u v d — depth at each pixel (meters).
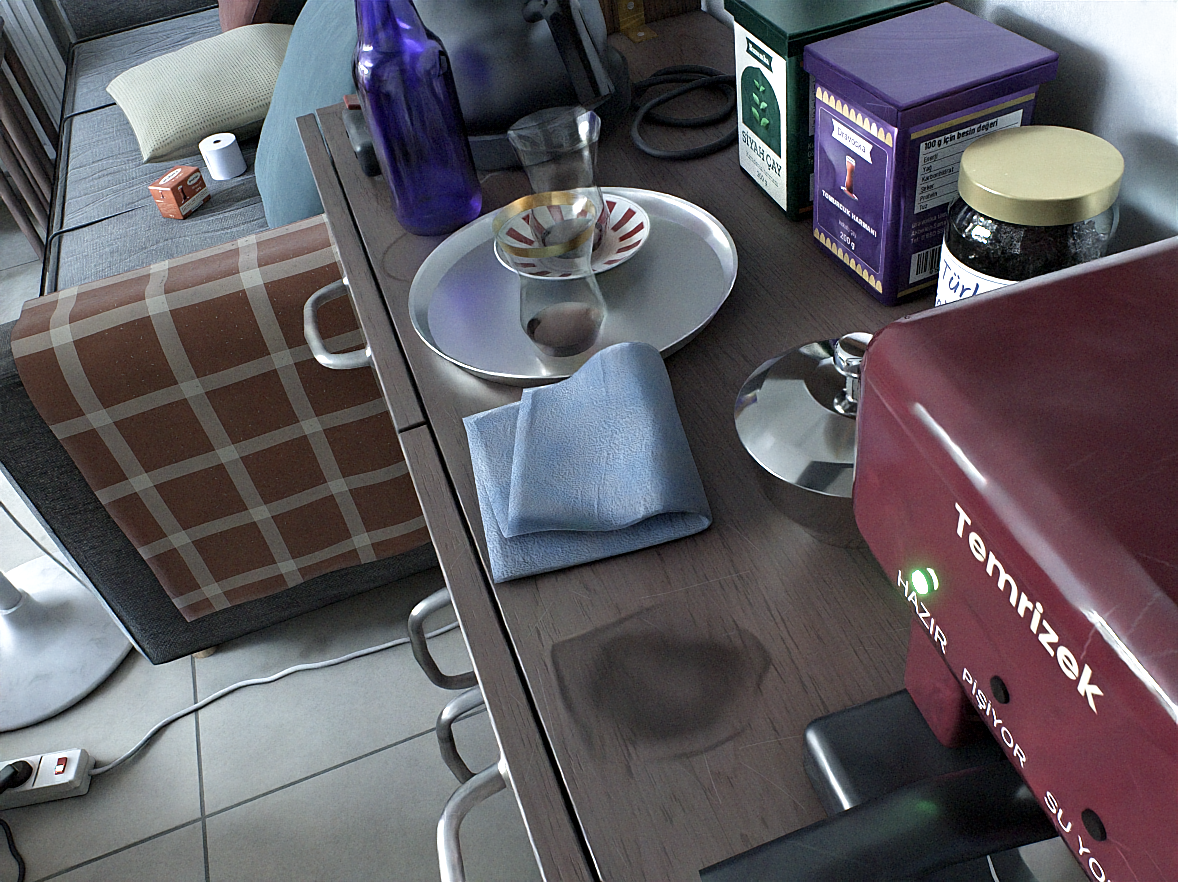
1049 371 0.222
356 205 0.777
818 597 0.450
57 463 1.220
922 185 0.543
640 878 0.369
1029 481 0.202
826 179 0.604
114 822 1.389
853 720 0.364
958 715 0.332
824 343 0.468
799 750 0.398
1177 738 0.167
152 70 1.941
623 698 0.426
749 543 0.478
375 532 1.442
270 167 1.531
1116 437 0.205
